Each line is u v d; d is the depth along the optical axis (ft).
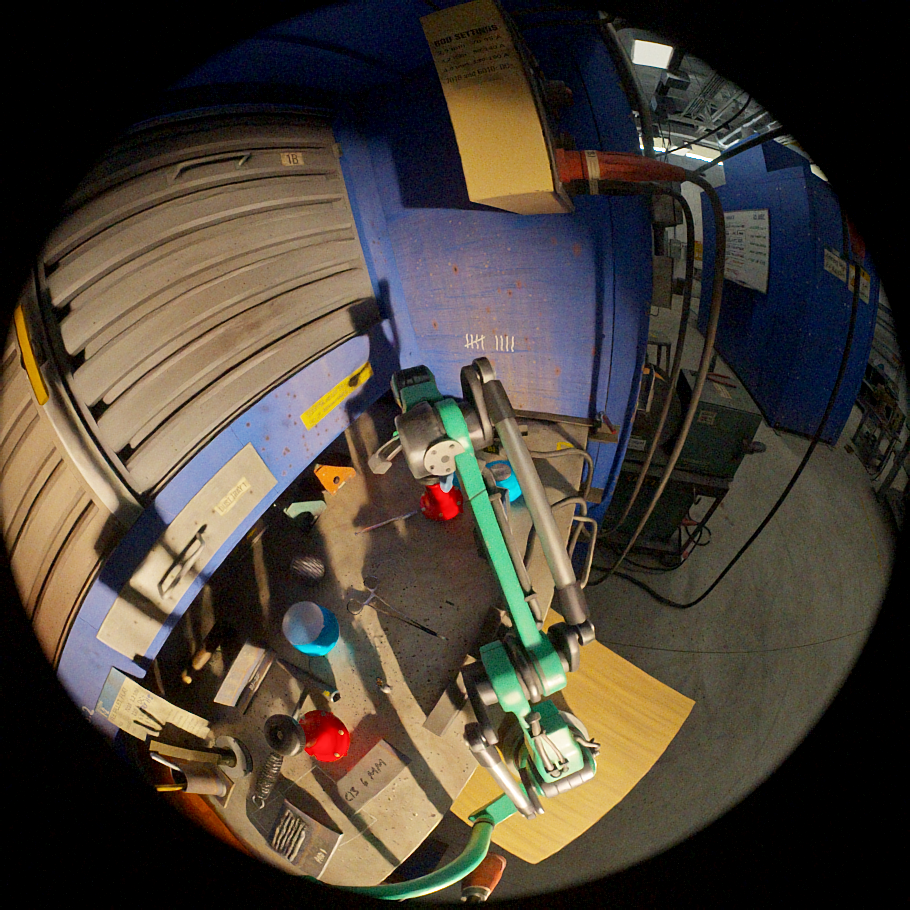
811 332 2.489
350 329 1.707
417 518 1.682
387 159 1.269
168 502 0.786
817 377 2.866
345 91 0.734
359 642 1.110
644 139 0.625
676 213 0.818
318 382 1.509
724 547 3.221
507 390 2.246
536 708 0.587
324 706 0.834
